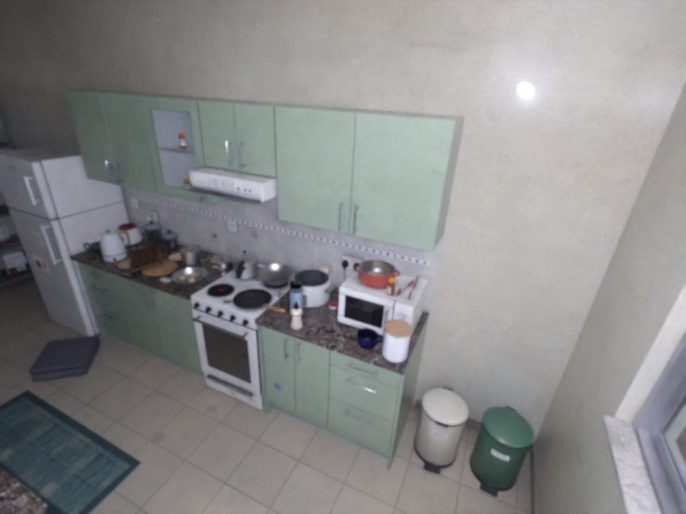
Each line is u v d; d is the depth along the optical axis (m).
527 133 1.797
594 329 1.844
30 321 3.547
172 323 2.746
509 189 1.930
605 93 1.612
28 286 4.119
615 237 1.808
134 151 2.571
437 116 1.780
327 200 2.052
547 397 2.302
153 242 3.105
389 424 2.167
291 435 2.527
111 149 2.667
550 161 1.801
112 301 3.002
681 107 1.468
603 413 1.499
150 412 2.649
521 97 1.750
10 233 4.198
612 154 1.685
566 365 2.169
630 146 1.646
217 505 2.091
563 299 2.029
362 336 2.110
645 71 1.530
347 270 2.573
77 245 3.017
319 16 2.002
